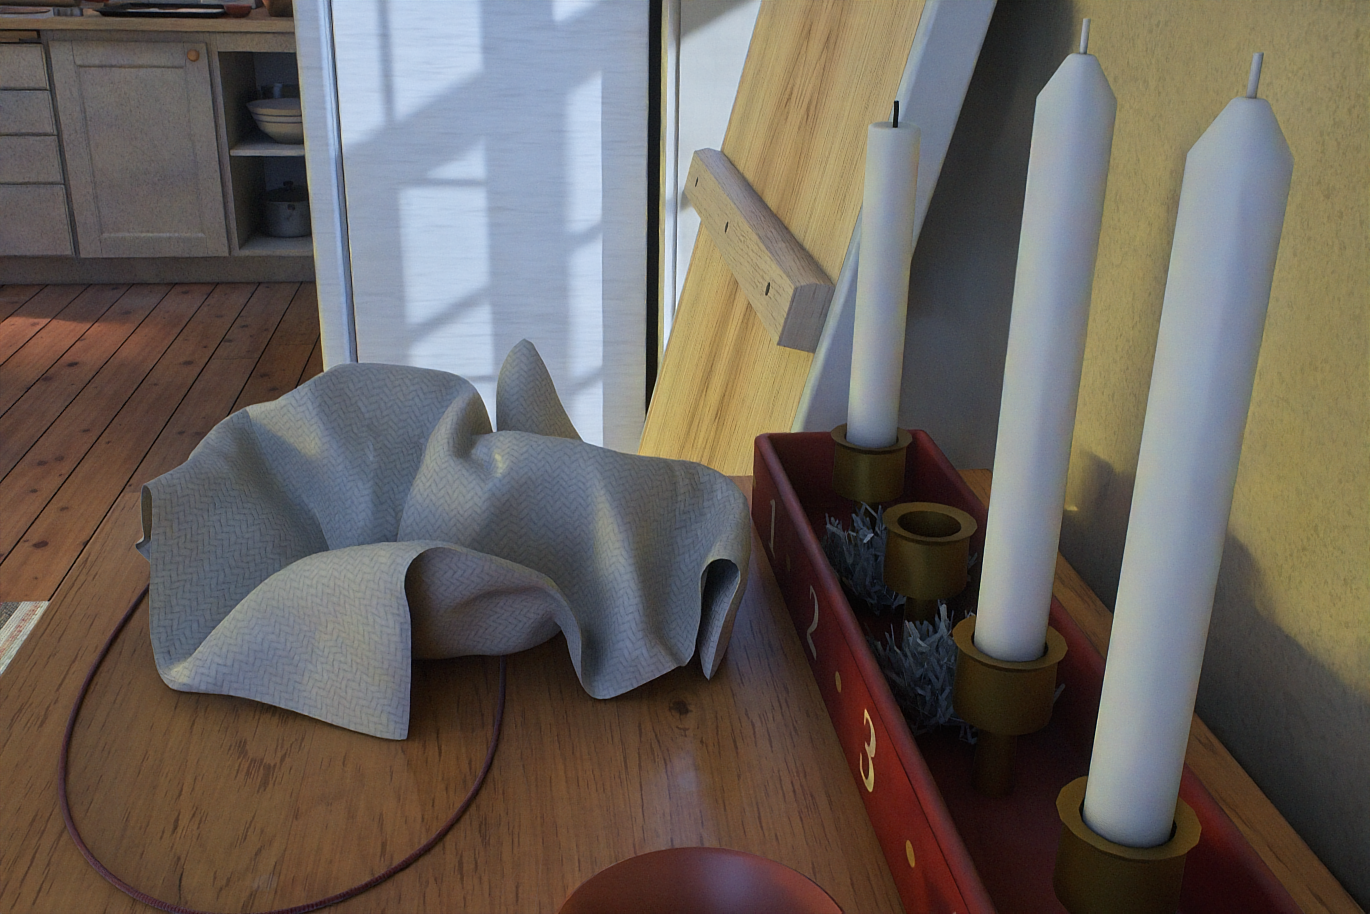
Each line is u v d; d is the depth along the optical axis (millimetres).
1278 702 496
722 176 991
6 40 3856
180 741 477
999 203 771
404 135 2364
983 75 792
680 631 521
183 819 437
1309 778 478
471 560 467
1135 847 338
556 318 2522
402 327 2491
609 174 2434
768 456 620
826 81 820
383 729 480
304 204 4331
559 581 537
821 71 837
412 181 2395
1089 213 370
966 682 428
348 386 567
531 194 2430
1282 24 482
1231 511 526
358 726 483
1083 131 361
